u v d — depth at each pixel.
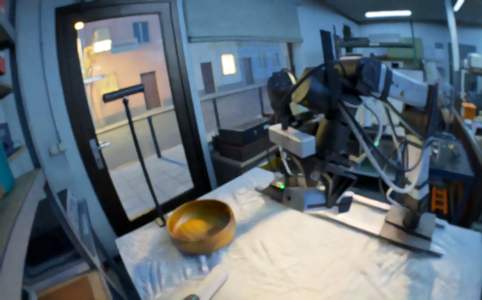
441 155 0.741
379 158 2.107
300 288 0.468
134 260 0.628
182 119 1.887
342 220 0.657
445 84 1.626
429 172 0.780
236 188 1.035
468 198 0.696
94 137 1.371
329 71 0.303
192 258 0.633
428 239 0.433
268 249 0.633
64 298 0.371
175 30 1.654
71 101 1.191
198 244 0.612
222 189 1.045
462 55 2.996
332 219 0.691
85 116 1.297
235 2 2.018
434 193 1.013
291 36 2.752
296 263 0.555
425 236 0.444
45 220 0.609
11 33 0.237
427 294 0.295
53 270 0.495
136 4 1.366
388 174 1.853
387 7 3.252
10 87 0.562
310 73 0.296
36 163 0.395
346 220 0.656
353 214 0.696
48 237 0.544
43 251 0.521
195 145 2.013
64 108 1.169
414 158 0.422
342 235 0.615
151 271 0.581
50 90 1.065
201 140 2.061
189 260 0.625
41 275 0.454
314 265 0.532
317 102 0.315
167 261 0.624
